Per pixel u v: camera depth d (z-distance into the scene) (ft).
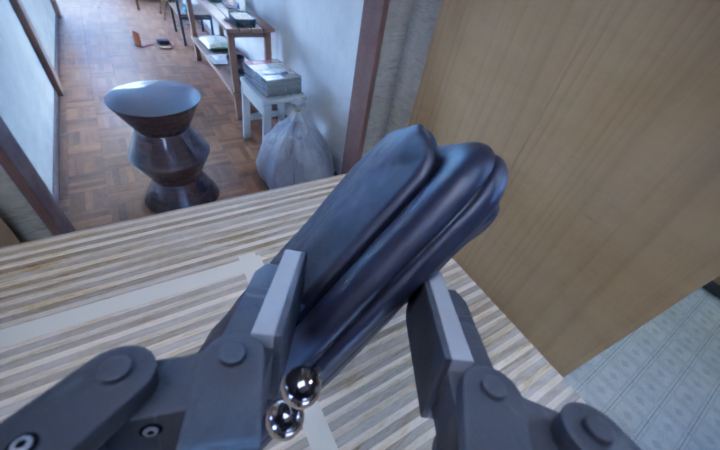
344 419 1.119
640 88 1.984
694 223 1.948
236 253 1.565
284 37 6.379
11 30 5.408
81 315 1.247
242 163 6.230
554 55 2.330
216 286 1.420
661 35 1.843
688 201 1.944
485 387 0.209
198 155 4.680
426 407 0.262
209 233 1.631
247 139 6.860
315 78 5.775
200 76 8.764
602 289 2.502
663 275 2.150
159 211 4.968
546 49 2.363
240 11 6.441
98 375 0.176
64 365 1.117
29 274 1.338
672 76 1.852
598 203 2.358
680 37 1.783
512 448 0.182
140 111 3.940
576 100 2.292
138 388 0.178
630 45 1.967
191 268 1.468
